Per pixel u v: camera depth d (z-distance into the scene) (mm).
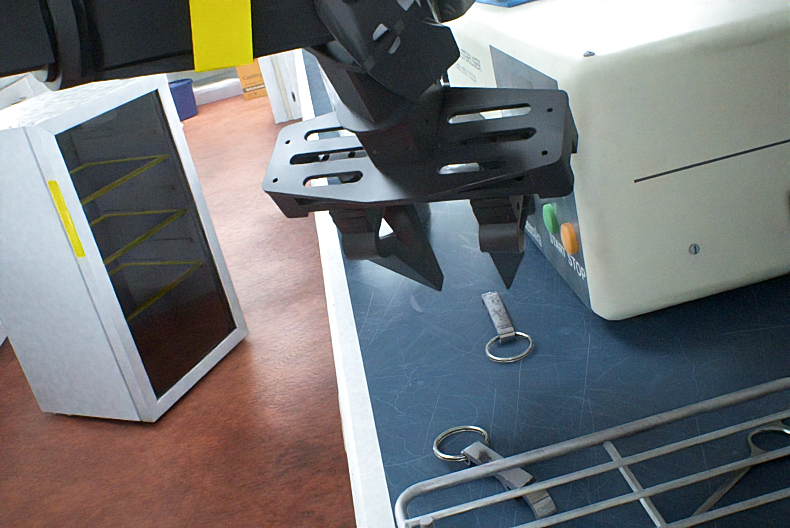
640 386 454
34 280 2219
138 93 2248
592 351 497
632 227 466
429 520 351
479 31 628
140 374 2236
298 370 2387
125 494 2020
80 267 2127
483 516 390
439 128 391
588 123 442
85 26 257
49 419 2465
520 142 367
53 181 2010
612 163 451
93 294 2139
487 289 605
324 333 2562
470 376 504
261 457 2031
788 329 469
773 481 366
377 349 561
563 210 502
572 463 409
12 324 2353
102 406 2343
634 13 524
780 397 417
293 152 422
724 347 468
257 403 2271
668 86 439
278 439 2086
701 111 446
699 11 484
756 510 353
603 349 496
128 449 2207
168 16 276
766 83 444
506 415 459
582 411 446
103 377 2280
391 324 590
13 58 241
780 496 318
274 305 2841
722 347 469
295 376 2359
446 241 704
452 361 524
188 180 2422
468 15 688
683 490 374
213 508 1889
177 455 2126
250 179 4392
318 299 2801
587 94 436
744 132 453
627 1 570
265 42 294
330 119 425
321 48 344
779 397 417
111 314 2150
